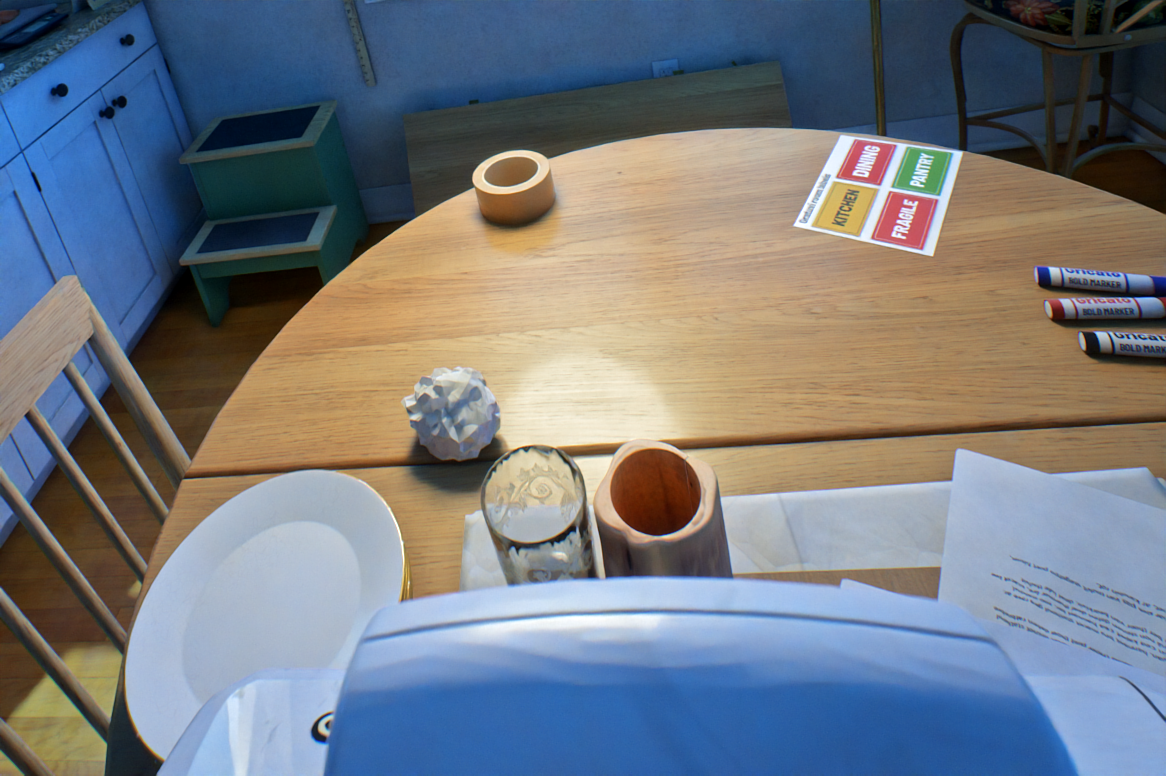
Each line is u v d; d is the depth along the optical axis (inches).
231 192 86.24
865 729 2.47
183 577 24.06
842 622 2.81
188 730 6.25
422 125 88.64
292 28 90.58
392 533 23.74
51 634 56.01
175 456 38.95
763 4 83.03
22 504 30.75
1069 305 27.43
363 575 23.11
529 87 89.56
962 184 35.58
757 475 24.69
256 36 91.48
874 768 2.42
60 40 75.29
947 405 25.53
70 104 76.30
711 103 82.60
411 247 40.21
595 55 87.26
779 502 22.87
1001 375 26.13
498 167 42.97
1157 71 77.06
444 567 24.09
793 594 2.98
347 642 21.42
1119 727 5.52
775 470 24.72
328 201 85.12
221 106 95.30
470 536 23.94
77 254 73.81
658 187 40.47
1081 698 5.81
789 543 21.73
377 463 28.34
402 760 2.65
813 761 2.44
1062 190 33.81
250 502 25.96
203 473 29.60
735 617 2.84
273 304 86.34
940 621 2.82
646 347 30.58
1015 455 23.53
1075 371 25.68
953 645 2.69
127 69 86.32
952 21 81.27
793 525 22.17
